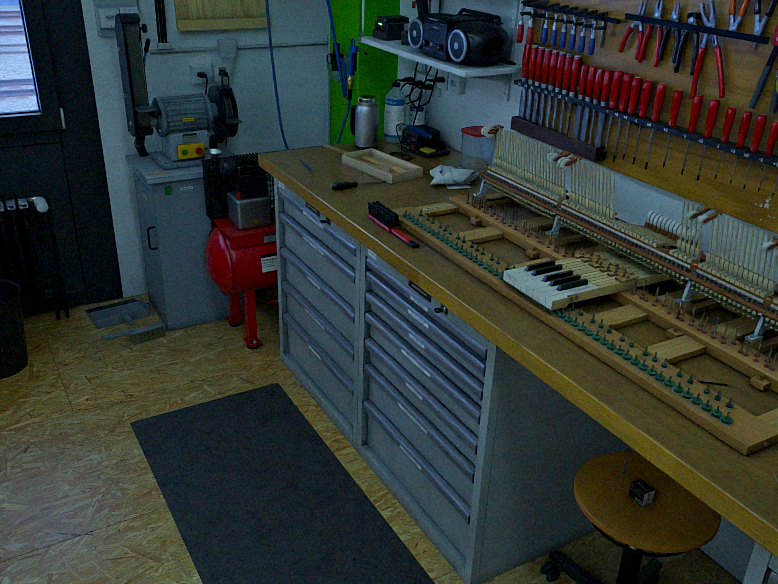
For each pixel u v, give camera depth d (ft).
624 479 6.552
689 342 5.864
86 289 12.262
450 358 7.077
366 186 8.986
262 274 10.869
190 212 11.096
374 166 9.629
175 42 11.412
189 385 10.450
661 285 6.882
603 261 6.774
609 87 7.719
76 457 9.062
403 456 8.394
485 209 8.107
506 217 7.939
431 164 9.828
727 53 6.626
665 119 7.312
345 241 8.405
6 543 7.861
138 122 10.604
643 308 6.291
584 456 7.592
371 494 8.659
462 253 7.111
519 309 6.379
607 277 6.526
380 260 7.768
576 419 7.273
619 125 7.696
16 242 11.016
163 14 11.114
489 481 6.995
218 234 10.753
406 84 11.261
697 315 6.395
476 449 6.889
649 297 6.409
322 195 8.661
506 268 6.853
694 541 5.927
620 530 6.000
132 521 8.176
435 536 7.938
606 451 7.752
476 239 7.548
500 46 8.654
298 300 9.996
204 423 9.687
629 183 7.939
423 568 7.732
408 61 11.092
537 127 8.653
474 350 6.592
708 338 5.829
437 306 6.977
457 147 10.460
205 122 10.976
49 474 8.789
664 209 7.616
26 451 9.132
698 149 7.062
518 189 8.036
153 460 9.030
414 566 7.729
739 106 6.625
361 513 8.364
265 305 12.564
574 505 7.862
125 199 11.985
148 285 12.331
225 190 10.979
